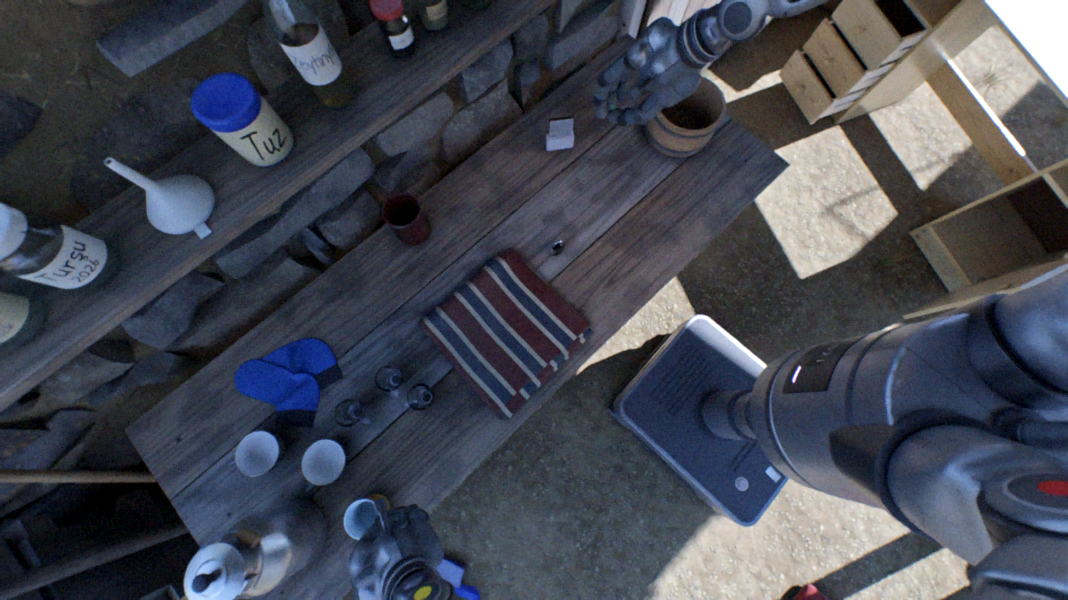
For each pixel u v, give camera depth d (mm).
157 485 1501
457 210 1135
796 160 2102
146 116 630
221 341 1103
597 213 1131
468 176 1161
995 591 349
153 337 915
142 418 997
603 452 1750
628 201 1140
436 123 1036
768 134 2141
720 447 1486
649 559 1648
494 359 1010
